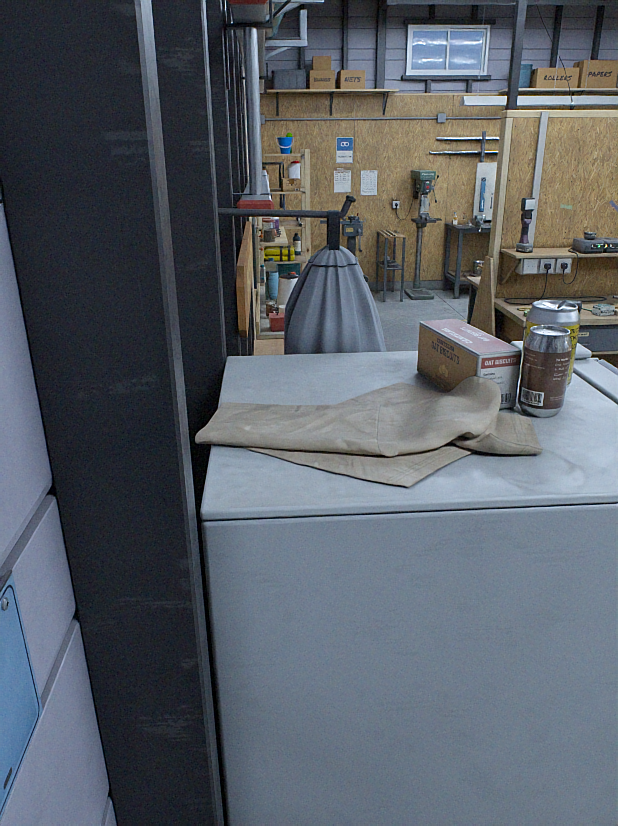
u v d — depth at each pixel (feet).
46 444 1.588
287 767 2.372
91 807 1.845
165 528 1.689
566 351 2.454
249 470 2.178
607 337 12.260
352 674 2.221
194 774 2.037
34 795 1.427
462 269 28.805
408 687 2.260
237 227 6.284
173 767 2.020
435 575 2.084
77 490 1.631
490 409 2.413
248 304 5.634
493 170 26.654
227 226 4.653
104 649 1.827
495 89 26.389
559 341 2.436
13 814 1.312
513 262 12.825
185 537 1.704
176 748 1.990
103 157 1.342
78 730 1.755
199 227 3.025
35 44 1.257
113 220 1.391
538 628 2.196
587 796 2.541
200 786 2.059
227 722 2.268
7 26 1.242
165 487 1.644
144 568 1.732
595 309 12.200
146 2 1.314
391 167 26.978
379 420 2.487
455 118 26.344
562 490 2.028
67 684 1.679
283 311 11.999
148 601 1.774
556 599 2.154
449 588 2.107
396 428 2.413
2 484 1.321
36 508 1.521
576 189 12.979
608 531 2.062
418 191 26.155
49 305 1.451
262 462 2.233
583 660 2.265
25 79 1.278
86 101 1.300
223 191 4.560
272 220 12.232
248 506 1.959
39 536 1.519
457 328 2.886
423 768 2.420
